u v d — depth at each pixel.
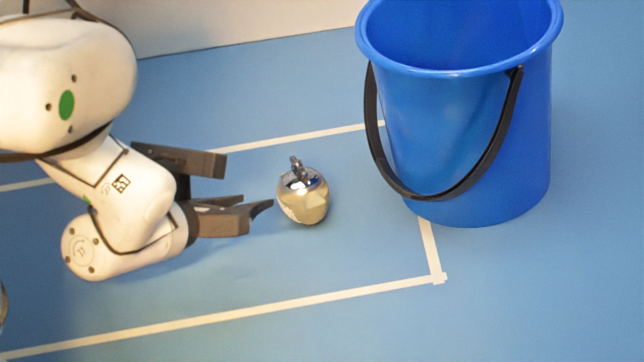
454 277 1.731
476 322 1.661
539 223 1.809
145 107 2.095
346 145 1.981
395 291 1.716
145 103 2.104
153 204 1.414
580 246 1.765
